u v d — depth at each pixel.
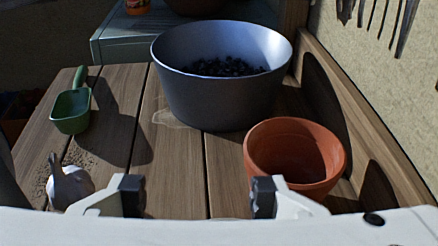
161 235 0.086
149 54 0.659
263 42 0.516
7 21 1.358
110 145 0.416
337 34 0.429
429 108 0.245
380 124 0.315
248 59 0.546
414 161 0.269
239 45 0.543
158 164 0.390
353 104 0.353
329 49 0.462
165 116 0.471
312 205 0.118
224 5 0.723
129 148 0.412
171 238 0.085
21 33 1.416
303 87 0.529
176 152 0.409
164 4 0.808
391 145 0.288
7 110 1.449
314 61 0.470
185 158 0.400
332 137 0.299
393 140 0.294
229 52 0.553
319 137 0.315
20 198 0.189
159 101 0.503
